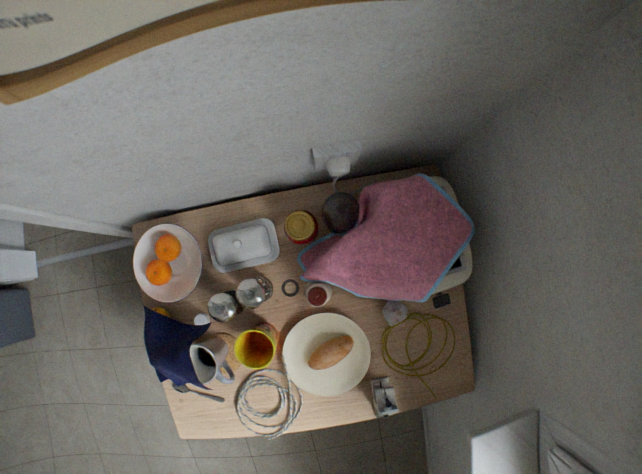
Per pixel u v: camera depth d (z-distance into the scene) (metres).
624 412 0.301
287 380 0.718
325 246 0.756
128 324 1.478
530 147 0.444
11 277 1.296
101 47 0.177
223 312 0.627
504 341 0.627
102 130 0.313
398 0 0.216
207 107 0.339
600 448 0.339
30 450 1.414
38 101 0.219
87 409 1.437
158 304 0.752
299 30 0.243
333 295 0.754
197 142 0.426
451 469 1.050
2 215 0.423
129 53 0.191
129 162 0.425
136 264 0.707
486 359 0.725
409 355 0.744
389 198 0.584
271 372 0.741
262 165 0.590
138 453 1.421
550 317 0.454
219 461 1.425
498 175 0.562
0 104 0.209
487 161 0.592
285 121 0.424
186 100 0.312
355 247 0.639
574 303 0.389
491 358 0.696
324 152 0.547
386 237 0.588
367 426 1.444
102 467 1.409
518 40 0.276
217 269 0.745
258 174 0.640
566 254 0.400
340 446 1.436
